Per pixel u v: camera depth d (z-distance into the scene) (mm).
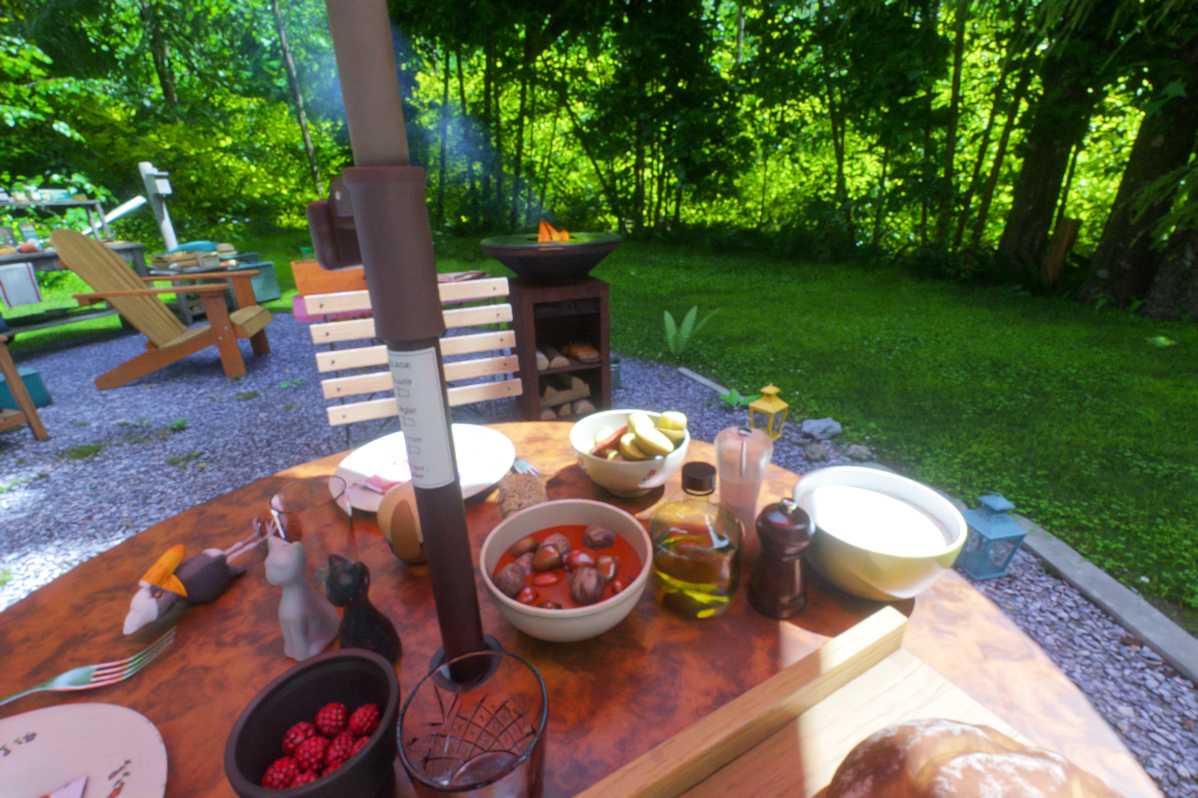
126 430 2702
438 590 400
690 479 461
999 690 409
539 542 519
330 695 361
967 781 252
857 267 6568
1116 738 372
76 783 345
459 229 11634
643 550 484
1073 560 1547
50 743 371
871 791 261
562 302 2269
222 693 427
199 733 395
